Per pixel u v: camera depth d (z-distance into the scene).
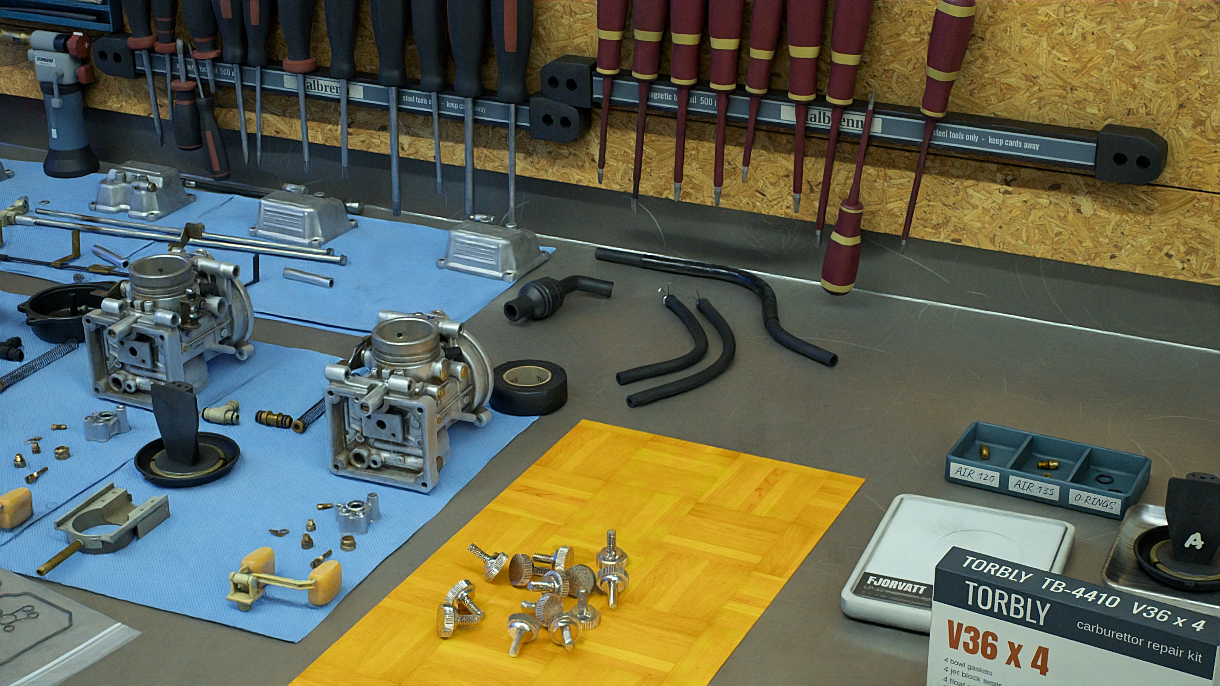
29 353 1.548
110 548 1.266
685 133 1.650
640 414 1.443
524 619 1.155
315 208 1.748
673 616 1.191
